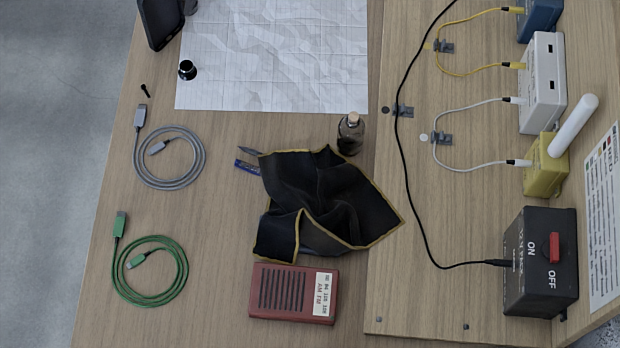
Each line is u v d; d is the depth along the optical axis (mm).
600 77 1001
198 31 1304
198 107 1249
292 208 1148
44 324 1958
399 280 1134
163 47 1289
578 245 1029
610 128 944
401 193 1186
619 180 899
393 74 1265
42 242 2042
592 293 952
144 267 1147
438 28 1295
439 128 1229
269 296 1109
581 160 1050
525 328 1108
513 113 1241
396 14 1310
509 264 1089
